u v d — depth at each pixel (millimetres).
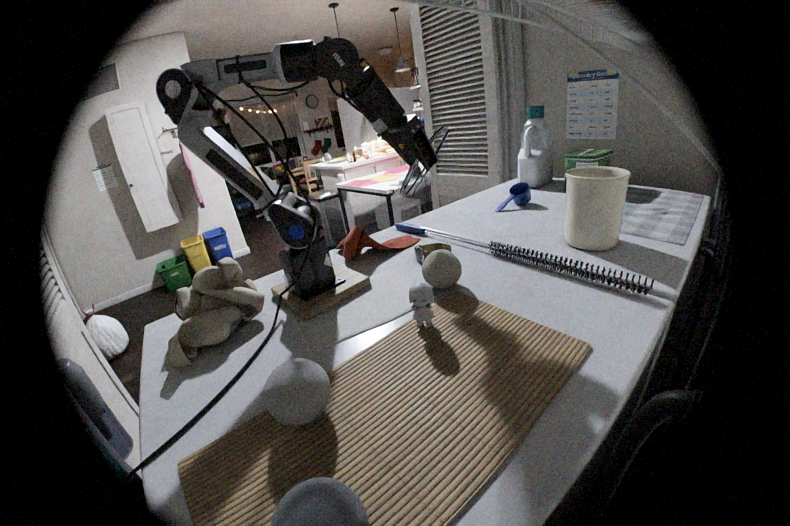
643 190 862
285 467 274
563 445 254
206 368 431
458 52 1348
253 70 422
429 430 292
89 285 2908
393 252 721
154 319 2647
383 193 2512
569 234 599
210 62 407
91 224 2805
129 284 3170
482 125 1340
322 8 3216
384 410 322
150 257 3249
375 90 451
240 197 6285
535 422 280
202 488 257
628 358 326
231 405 360
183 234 3412
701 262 942
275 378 299
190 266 3542
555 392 304
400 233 835
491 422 288
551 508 210
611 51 941
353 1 3170
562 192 957
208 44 3493
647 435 169
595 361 334
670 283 433
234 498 248
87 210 2750
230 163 471
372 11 3588
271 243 4160
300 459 281
